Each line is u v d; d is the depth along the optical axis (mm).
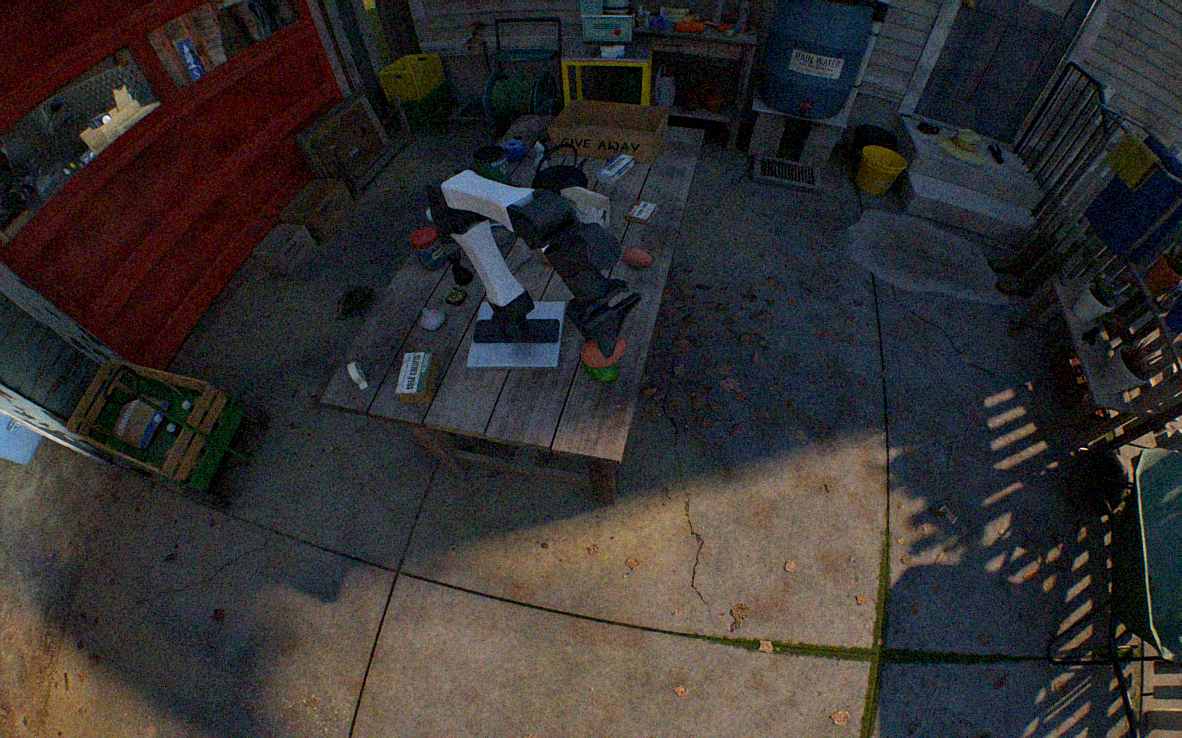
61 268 1237
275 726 1257
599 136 1424
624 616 1553
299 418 1873
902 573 1630
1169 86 1700
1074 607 1528
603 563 1641
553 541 1673
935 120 2739
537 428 1013
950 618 1539
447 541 1655
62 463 1671
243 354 2036
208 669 1322
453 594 1563
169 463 1271
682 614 1561
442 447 1523
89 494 1608
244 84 1839
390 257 2354
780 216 2580
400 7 2464
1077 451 1742
